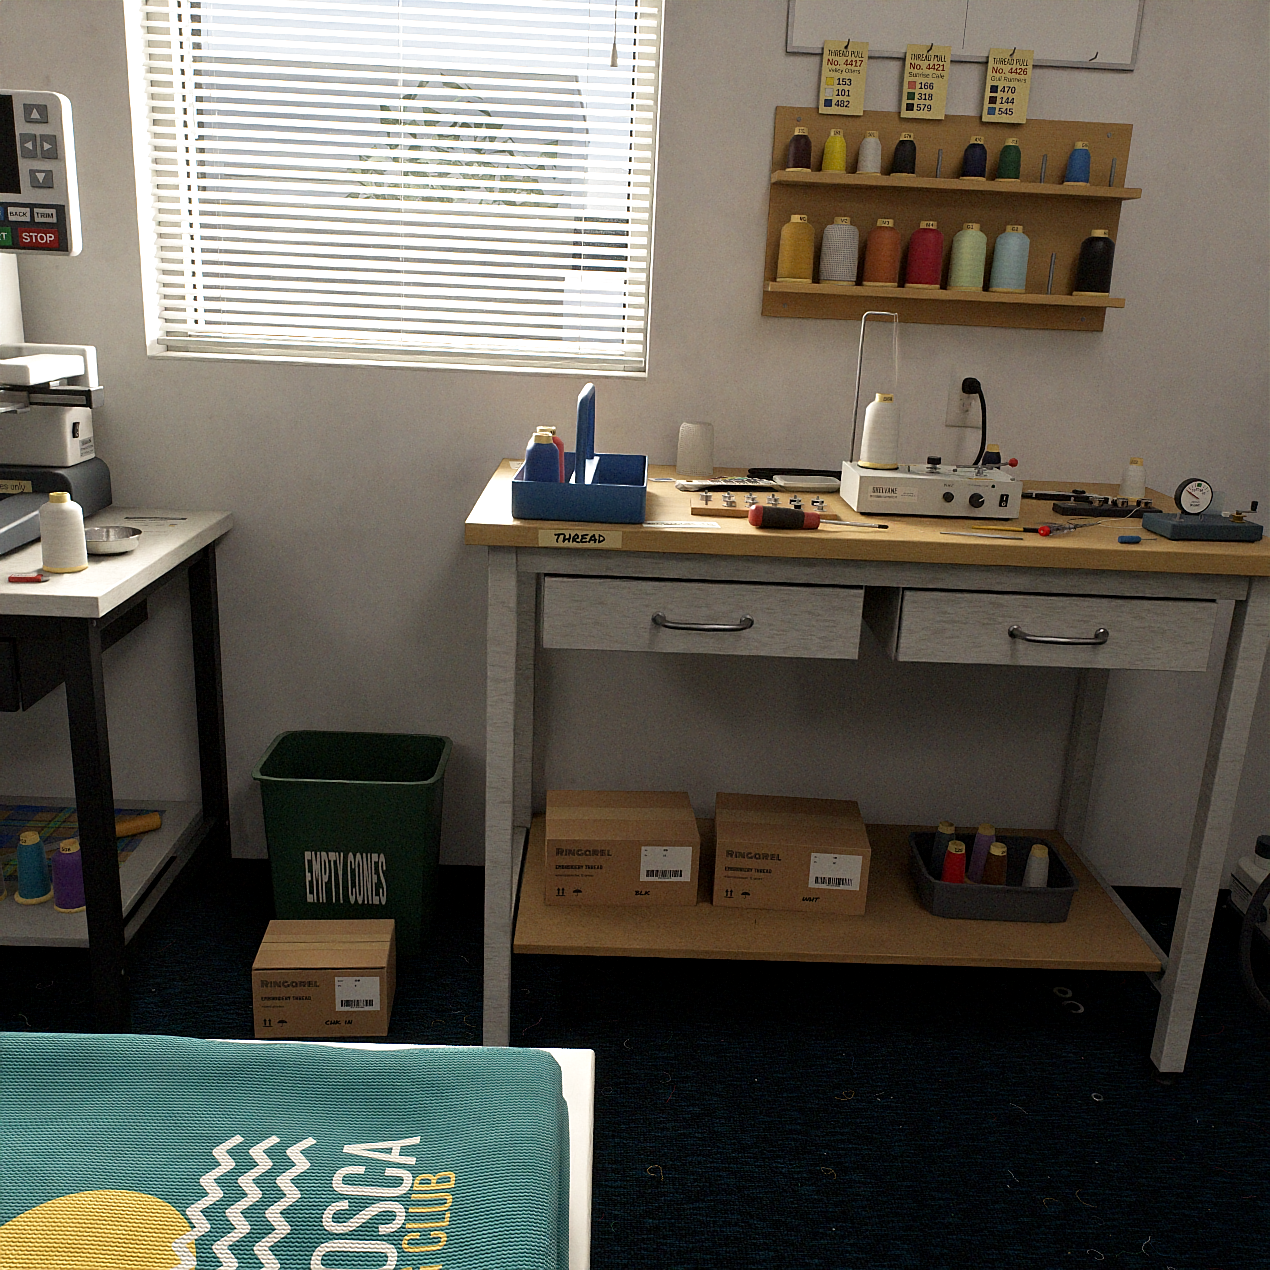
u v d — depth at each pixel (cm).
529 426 225.8
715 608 177.0
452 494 229.0
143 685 238.3
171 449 225.6
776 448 227.8
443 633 236.6
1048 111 212.4
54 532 178.1
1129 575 177.2
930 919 210.3
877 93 211.0
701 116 211.5
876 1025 214.0
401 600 234.5
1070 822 243.9
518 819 241.3
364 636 236.4
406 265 221.7
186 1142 52.6
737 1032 210.2
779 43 208.5
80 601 169.2
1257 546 178.3
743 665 239.6
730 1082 197.1
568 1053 69.3
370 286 223.1
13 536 185.8
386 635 236.4
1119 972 234.3
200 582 226.6
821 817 218.3
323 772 239.0
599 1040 206.3
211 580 227.2
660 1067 200.0
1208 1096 199.2
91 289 217.4
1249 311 222.6
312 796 216.8
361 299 223.0
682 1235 165.4
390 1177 51.2
